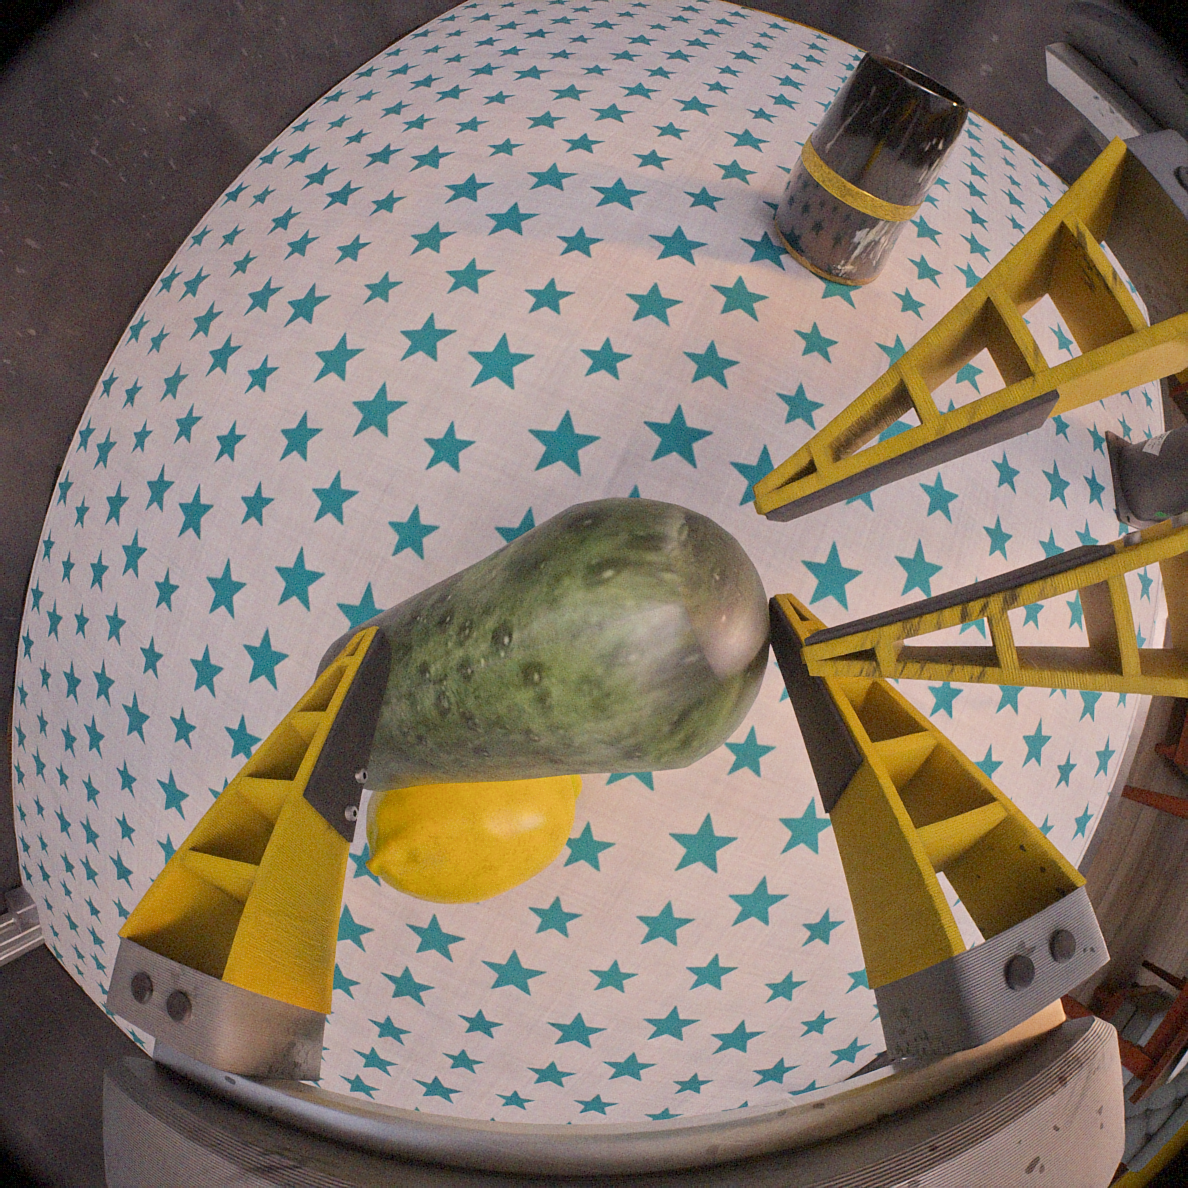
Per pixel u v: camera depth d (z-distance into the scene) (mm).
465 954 230
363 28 216
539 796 174
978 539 234
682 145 246
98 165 121
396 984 229
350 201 248
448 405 240
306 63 210
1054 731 228
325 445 241
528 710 80
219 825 57
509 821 161
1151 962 854
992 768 229
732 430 238
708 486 237
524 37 256
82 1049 159
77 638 240
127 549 241
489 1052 226
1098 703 228
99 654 239
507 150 248
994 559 233
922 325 239
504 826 160
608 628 70
